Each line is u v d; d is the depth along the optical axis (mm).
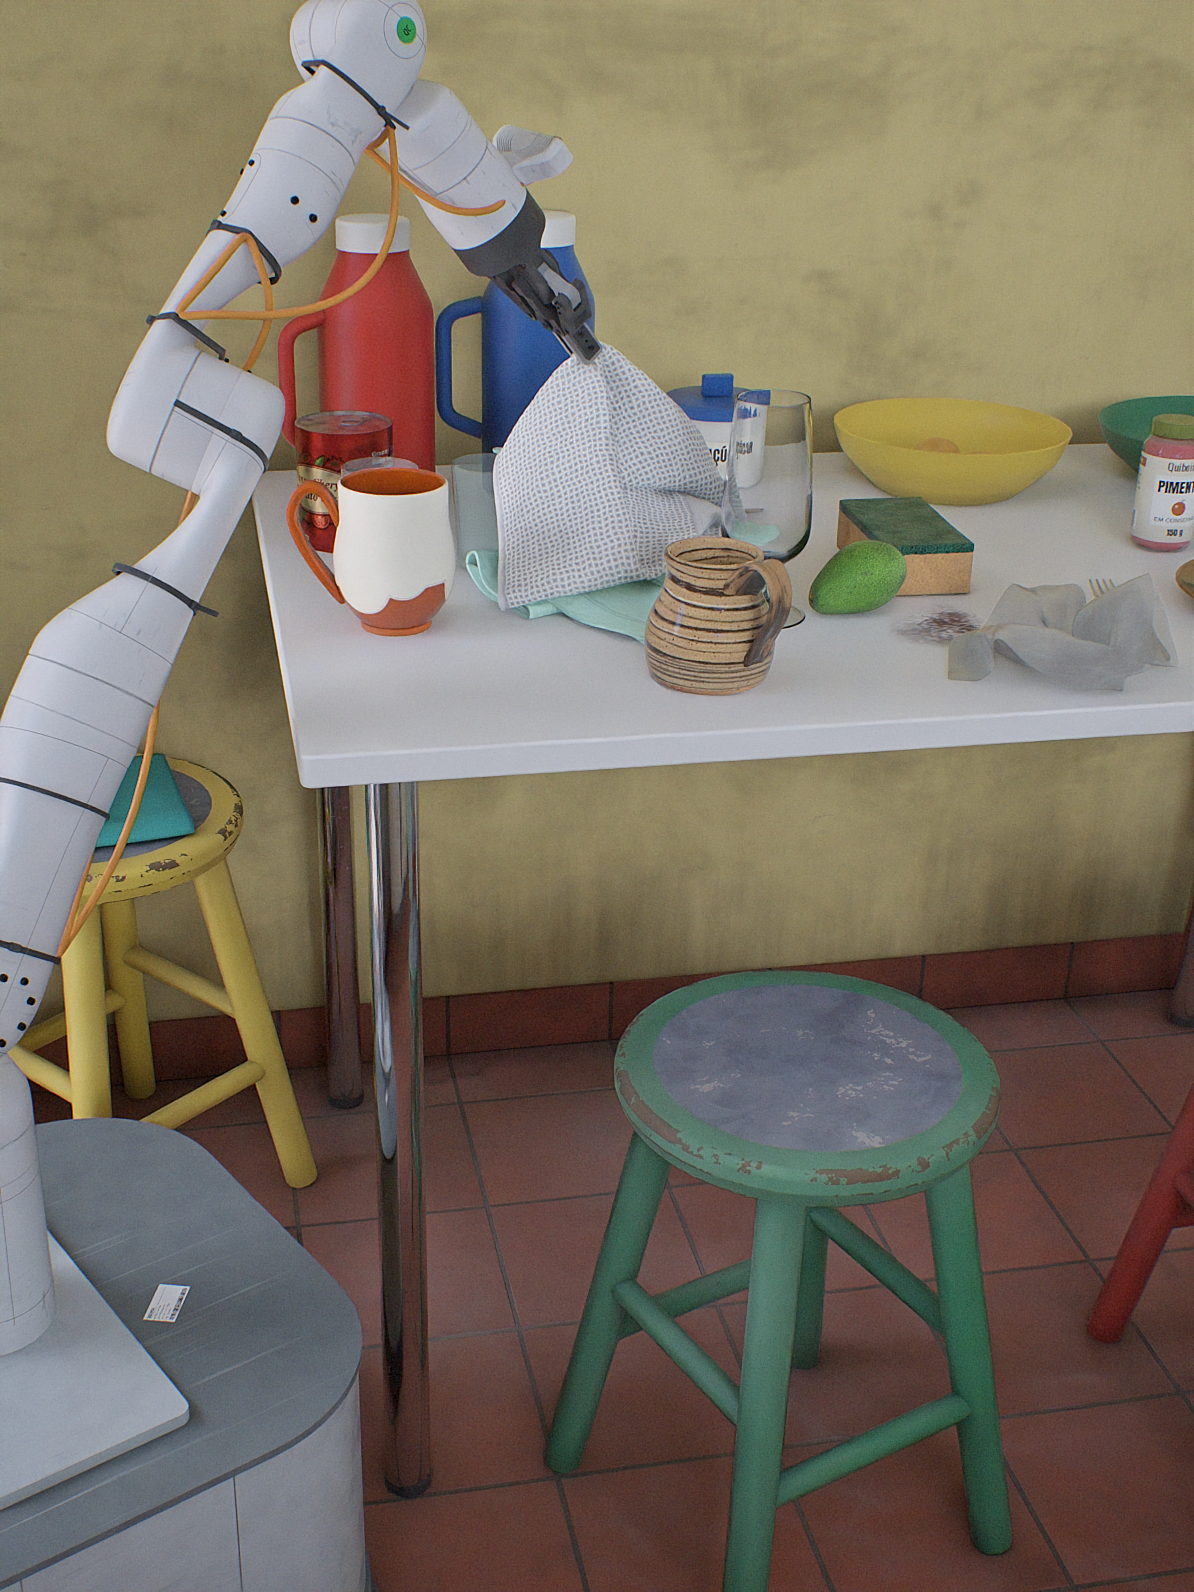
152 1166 1620
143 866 1790
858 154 1997
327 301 1343
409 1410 1649
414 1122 1533
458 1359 1850
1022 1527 1672
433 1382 1821
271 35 1837
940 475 1875
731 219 1998
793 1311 1442
